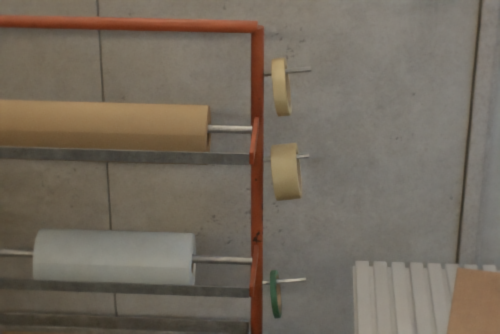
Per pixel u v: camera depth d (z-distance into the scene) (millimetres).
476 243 2558
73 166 2550
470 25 2347
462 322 1930
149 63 2431
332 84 2424
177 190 2559
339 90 2429
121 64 2436
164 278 2203
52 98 2481
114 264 2205
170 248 2208
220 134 2492
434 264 2108
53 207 2599
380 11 2347
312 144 2488
